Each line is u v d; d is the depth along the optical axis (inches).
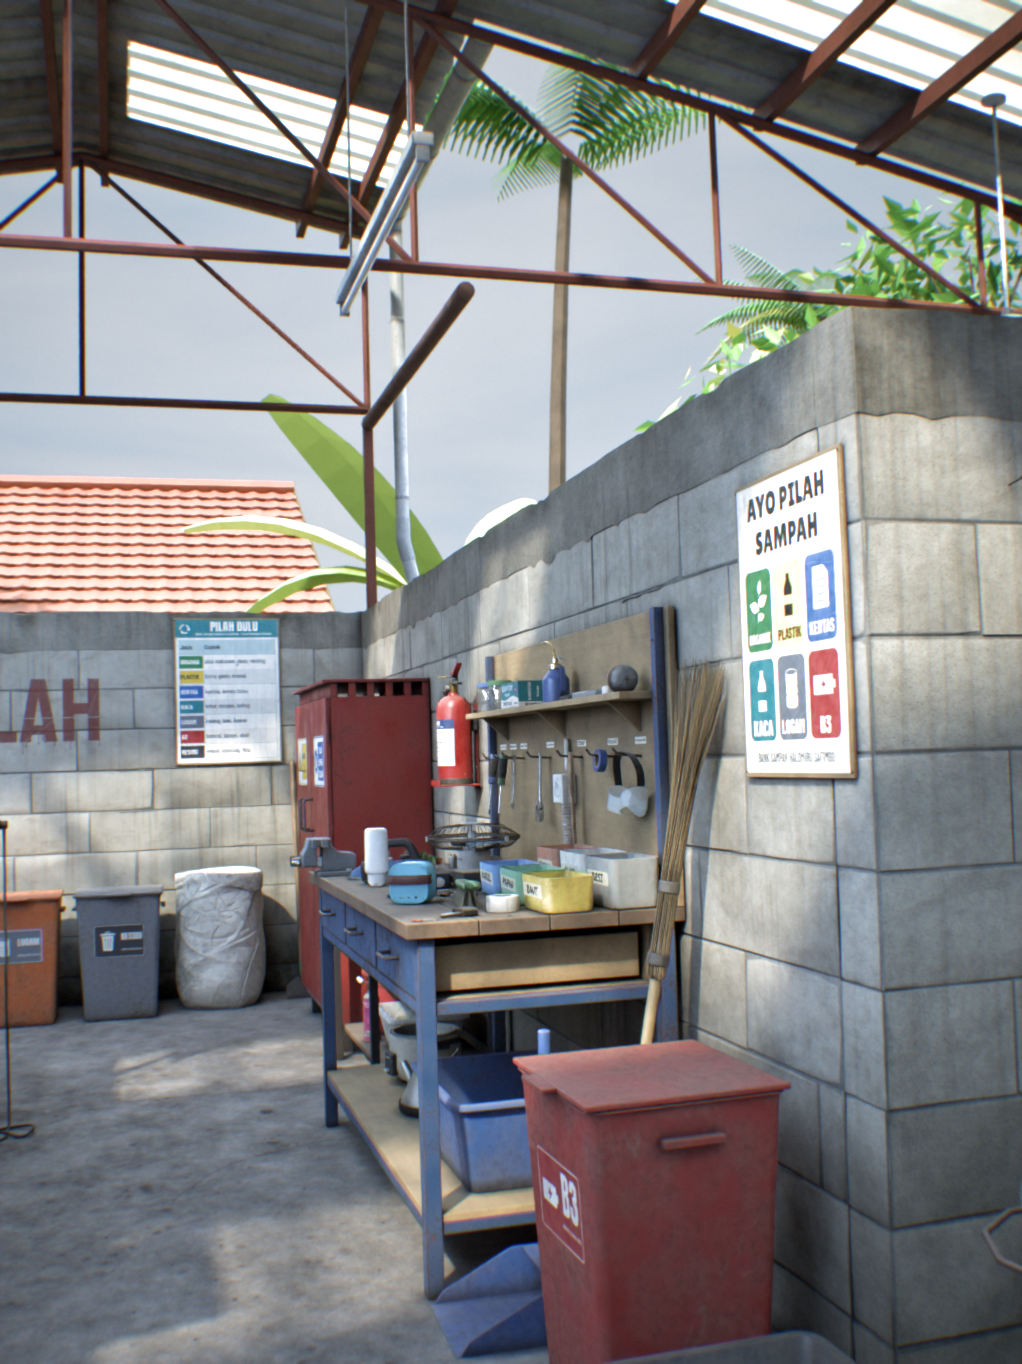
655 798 130.16
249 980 263.24
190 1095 193.51
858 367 95.56
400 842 163.38
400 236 292.33
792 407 104.50
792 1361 85.41
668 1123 92.51
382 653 267.61
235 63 244.67
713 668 119.38
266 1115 181.46
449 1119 127.82
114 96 262.82
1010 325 99.55
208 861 278.23
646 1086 95.32
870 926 94.84
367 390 295.75
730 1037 117.01
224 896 262.16
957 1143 94.33
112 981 252.44
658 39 213.01
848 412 96.52
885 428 96.03
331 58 237.39
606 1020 147.06
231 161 283.38
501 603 184.67
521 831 173.71
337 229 309.91
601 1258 91.20
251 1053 220.75
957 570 97.01
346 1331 111.37
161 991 273.97
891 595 95.34
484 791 194.68
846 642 96.54
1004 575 98.18
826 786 100.51
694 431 122.37
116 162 283.30
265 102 256.46
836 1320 99.73
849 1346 97.91
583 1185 92.75
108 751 273.90
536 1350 106.74
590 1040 152.07
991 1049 95.56
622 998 124.24
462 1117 123.20
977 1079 95.10
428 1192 117.94
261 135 269.91
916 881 94.56
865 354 95.80
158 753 276.68
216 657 280.66
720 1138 92.60
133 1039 234.38
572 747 153.73
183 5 227.83
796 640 103.63
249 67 245.35
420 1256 128.09
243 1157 162.19
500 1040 181.91
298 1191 148.71
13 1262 128.62
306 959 249.89
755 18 207.43
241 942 262.34
